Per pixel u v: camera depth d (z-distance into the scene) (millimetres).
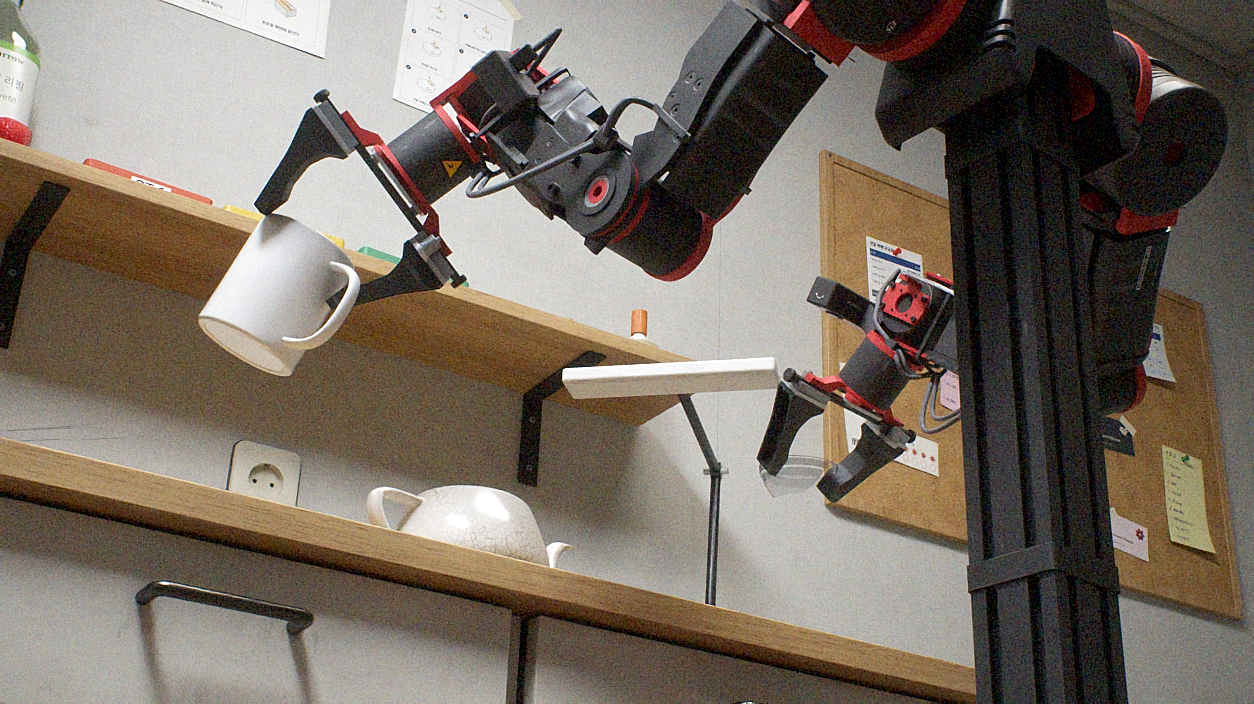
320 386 1827
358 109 1989
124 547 1047
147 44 1862
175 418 1721
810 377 1511
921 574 2220
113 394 1694
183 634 1048
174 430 1716
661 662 1237
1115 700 941
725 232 2248
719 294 2201
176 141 1838
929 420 2318
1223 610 2515
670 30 2330
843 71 2503
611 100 2220
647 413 2006
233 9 1941
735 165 1074
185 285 1754
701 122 1057
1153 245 1259
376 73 2023
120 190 1590
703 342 2156
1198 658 2466
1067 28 1105
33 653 994
